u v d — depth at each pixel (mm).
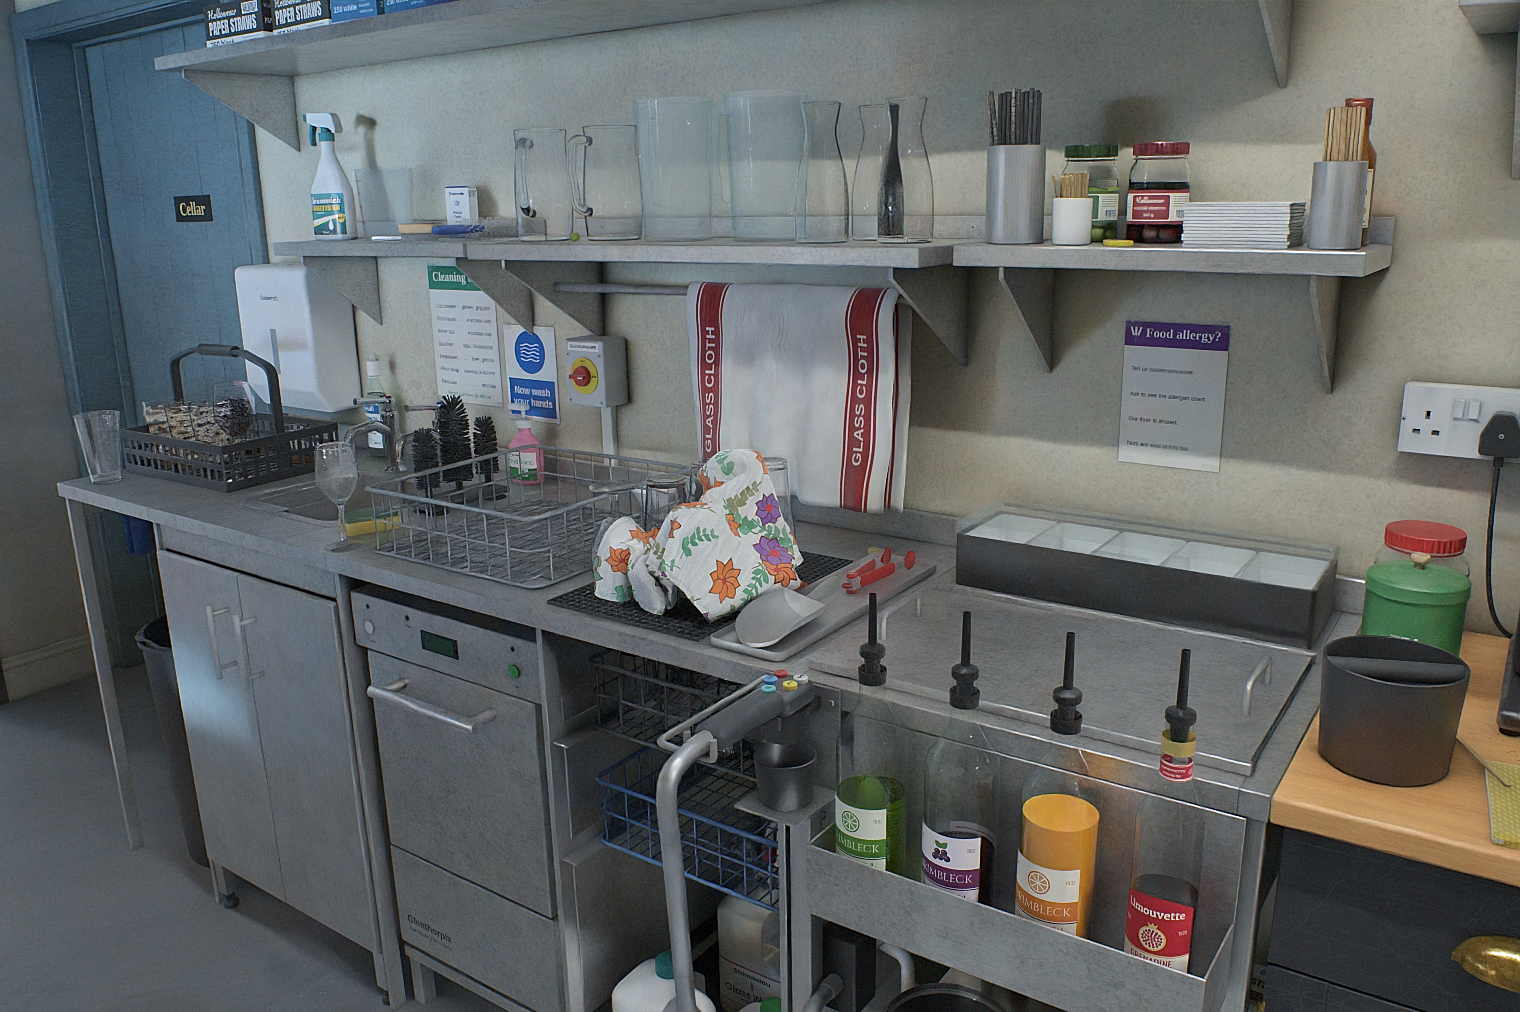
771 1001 1781
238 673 2224
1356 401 1533
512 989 1977
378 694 1902
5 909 2514
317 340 2652
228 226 3227
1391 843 1054
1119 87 1619
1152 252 1431
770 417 1896
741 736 1266
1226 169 1563
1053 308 1748
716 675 1495
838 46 1855
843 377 1814
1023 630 1538
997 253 1549
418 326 2603
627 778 1944
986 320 1815
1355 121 1322
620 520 1661
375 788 2089
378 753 2101
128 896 2566
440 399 2615
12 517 3563
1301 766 1166
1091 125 1654
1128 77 1609
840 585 1652
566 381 2373
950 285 1763
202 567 2214
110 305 3650
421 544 1998
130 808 2732
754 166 1998
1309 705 1305
